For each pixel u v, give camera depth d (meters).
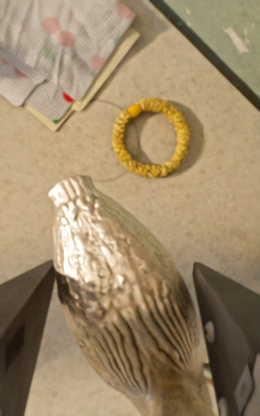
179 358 0.116
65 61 0.261
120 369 0.113
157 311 0.111
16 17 0.253
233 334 0.083
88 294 0.111
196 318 0.121
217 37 0.299
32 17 0.256
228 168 0.294
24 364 0.093
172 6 0.305
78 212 0.115
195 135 0.289
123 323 0.110
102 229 0.114
